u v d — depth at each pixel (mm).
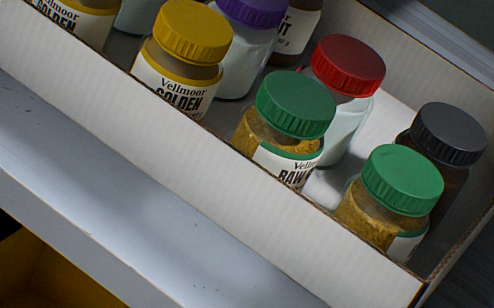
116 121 959
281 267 940
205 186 944
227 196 938
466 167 988
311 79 965
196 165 941
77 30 985
